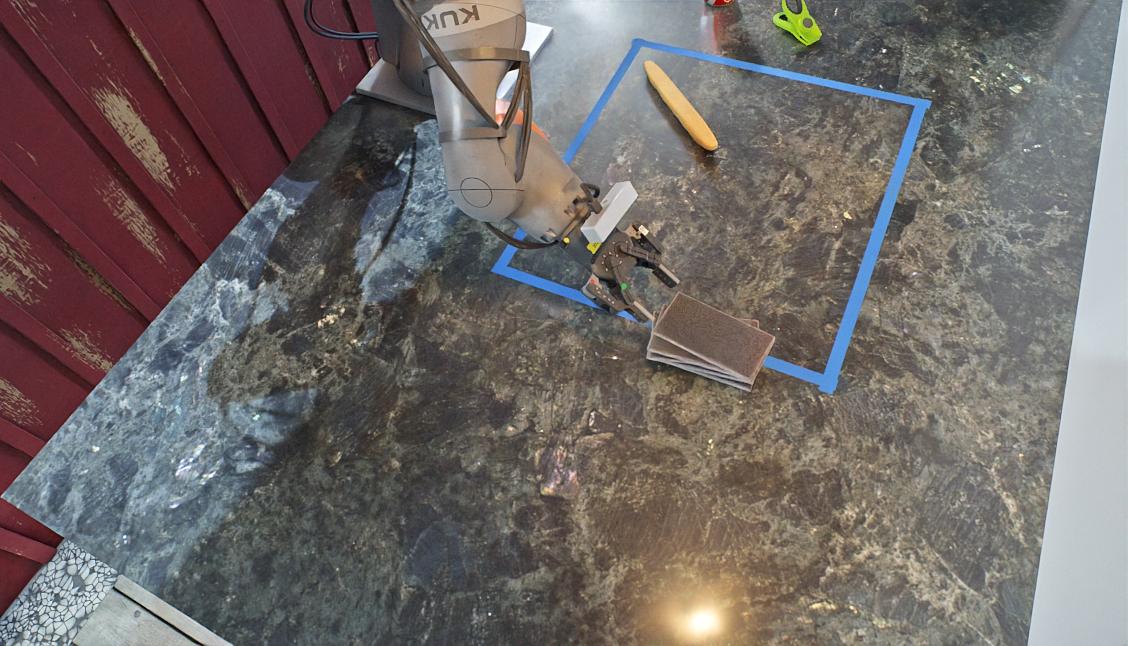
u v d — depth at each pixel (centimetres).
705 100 131.1
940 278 105.8
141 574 94.8
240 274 120.7
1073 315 100.4
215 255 123.6
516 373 104.9
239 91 185.0
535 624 86.3
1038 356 97.7
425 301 113.6
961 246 108.4
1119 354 83.5
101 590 174.4
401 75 139.5
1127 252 91.5
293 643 88.1
